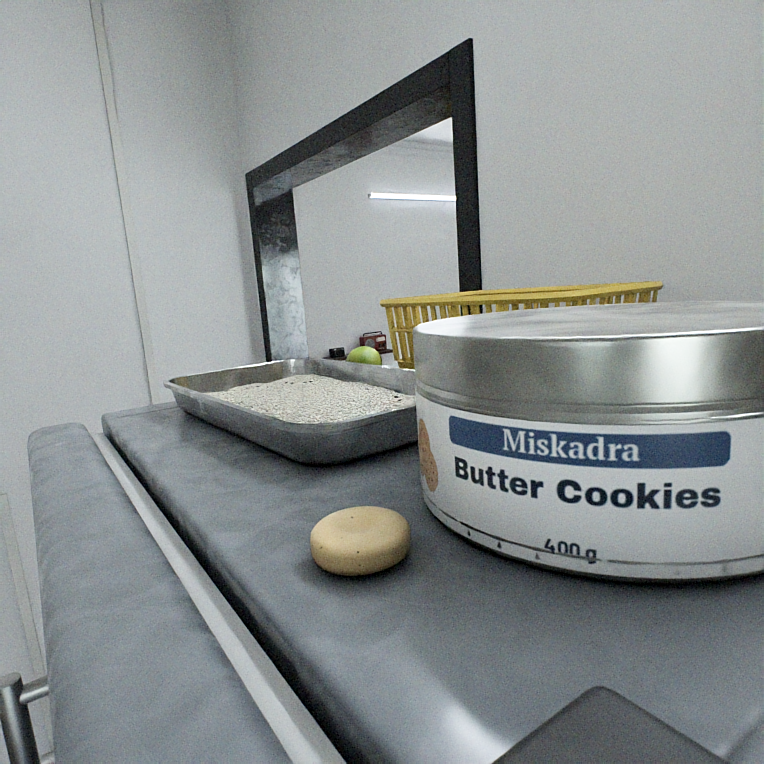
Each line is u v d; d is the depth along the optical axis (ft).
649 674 0.461
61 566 0.756
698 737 0.396
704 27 1.898
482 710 0.436
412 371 1.549
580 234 2.437
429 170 14.117
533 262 2.680
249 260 5.679
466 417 0.657
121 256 4.994
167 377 5.347
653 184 2.133
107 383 5.050
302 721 0.496
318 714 0.510
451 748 0.403
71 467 1.212
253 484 0.998
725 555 0.564
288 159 4.612
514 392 0.600
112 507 0.953
